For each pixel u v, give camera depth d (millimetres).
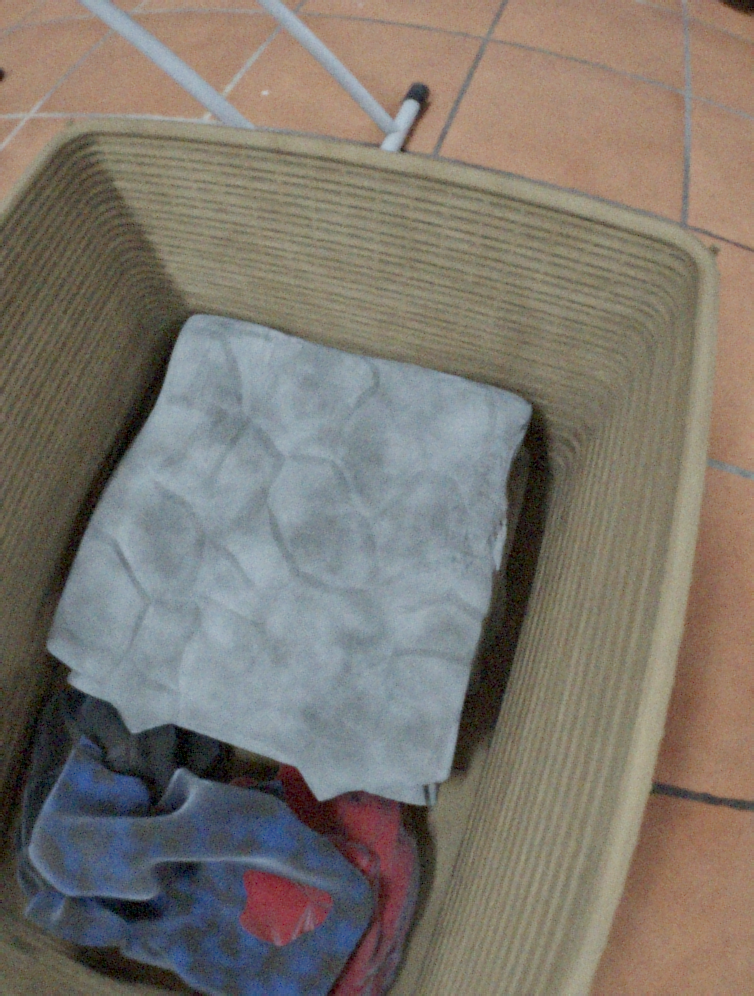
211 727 492
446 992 381
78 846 396
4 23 964
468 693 527
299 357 537
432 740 450
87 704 493
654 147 794
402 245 431
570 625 422
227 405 532
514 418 507
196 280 513
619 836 246
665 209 752
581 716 349
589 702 343
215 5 916
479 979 335
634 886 501
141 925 419
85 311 473
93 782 453
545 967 259
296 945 421
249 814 416
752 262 729
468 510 489
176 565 497
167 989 457
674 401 357
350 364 532
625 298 412
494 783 478
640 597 320
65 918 389
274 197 417
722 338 687
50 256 419
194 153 396
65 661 467
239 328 532
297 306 511
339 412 537
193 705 489
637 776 254
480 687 555
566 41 882
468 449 505
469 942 379
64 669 550
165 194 437
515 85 829
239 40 868
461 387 525
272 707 495
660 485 340
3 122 816
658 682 267
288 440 540
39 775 464
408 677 464
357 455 540
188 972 394
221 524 504
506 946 320
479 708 549
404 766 455
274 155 386
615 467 436
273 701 496
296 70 834
